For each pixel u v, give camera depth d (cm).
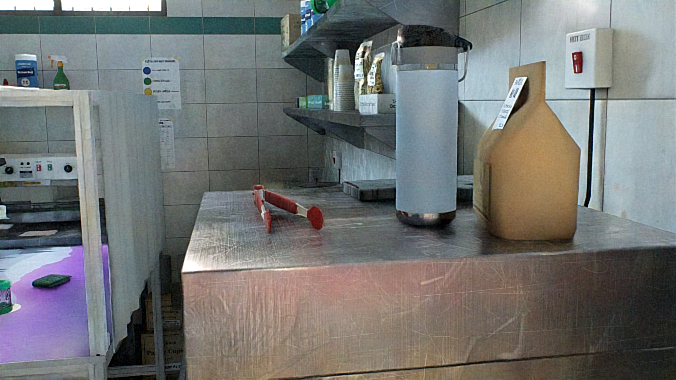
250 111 383.5
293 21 334.8
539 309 69.4
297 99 344.0
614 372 71.9
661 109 84.0
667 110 82.8
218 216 93.0
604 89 96.6
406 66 80.6
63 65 363.5
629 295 70.9
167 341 351.8
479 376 69.3
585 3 100.9
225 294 63.7
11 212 338.8
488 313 68.5
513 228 74.5
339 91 217.9
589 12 99.9
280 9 378.7
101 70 367.1
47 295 228.1
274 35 380.0
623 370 72.0
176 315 353.7
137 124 238.6
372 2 150.8
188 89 376.2
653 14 84.9
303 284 64.8
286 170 391.6
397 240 75.3
